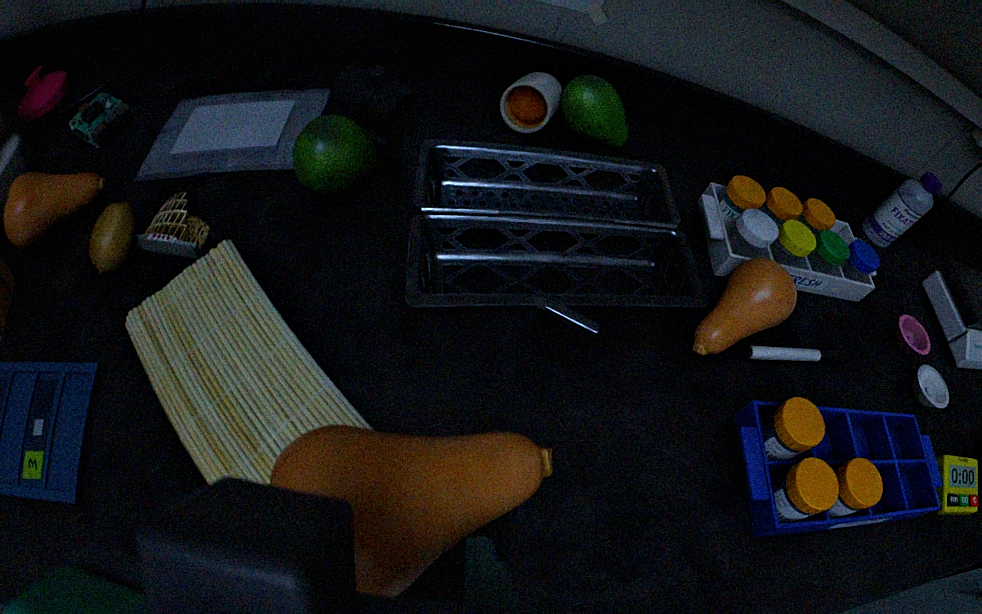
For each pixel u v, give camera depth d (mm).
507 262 381
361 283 300
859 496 395
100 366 132
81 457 105
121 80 152
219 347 206
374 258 313
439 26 370
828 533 437
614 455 363
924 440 520
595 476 347
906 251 784
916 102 635
